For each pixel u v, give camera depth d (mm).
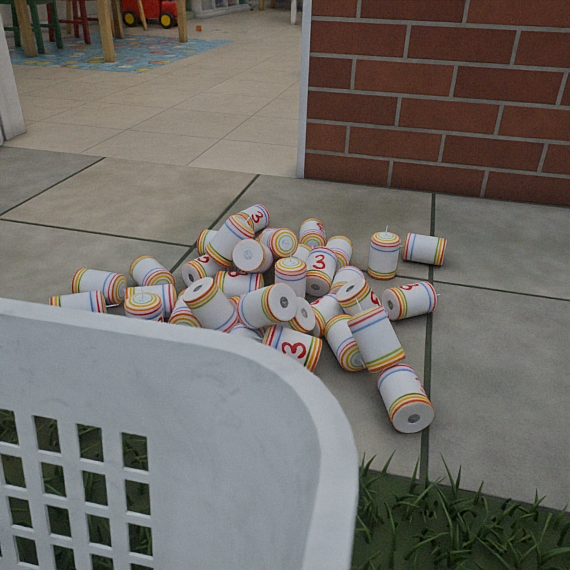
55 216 1142
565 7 1074
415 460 598
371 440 621
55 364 358
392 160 1310
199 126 1817
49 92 2224
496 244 1080
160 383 346
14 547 438
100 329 341
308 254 929
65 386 363
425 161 1291
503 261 1017
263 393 318
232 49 3509
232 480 353
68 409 370
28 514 529
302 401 289
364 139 1302
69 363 355
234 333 715
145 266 865
